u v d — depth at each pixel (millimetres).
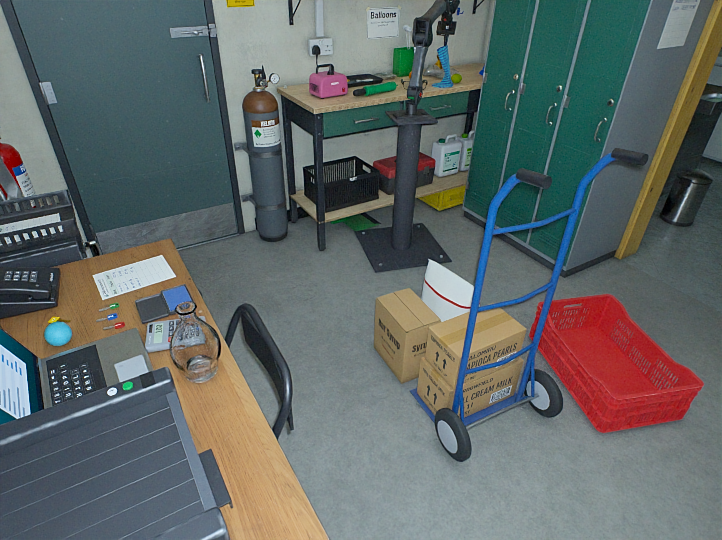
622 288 2712
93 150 2448
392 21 2957
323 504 1640
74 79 2255
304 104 2522
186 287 1385
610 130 2271
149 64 2384
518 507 1642
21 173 2166
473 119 3712
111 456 766
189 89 2539
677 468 1775
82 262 1510
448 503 1650
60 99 2266
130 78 2372
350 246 3043
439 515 1614
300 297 2596
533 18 2455
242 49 2586
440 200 3410
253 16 2531
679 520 1613
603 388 1847
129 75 2364
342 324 2417
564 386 2098
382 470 1749
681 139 2595
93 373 1101
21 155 2306
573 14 2264
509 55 2649
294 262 2880
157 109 2507
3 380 925
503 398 2011
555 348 2149
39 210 1670
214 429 1000
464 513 1621
